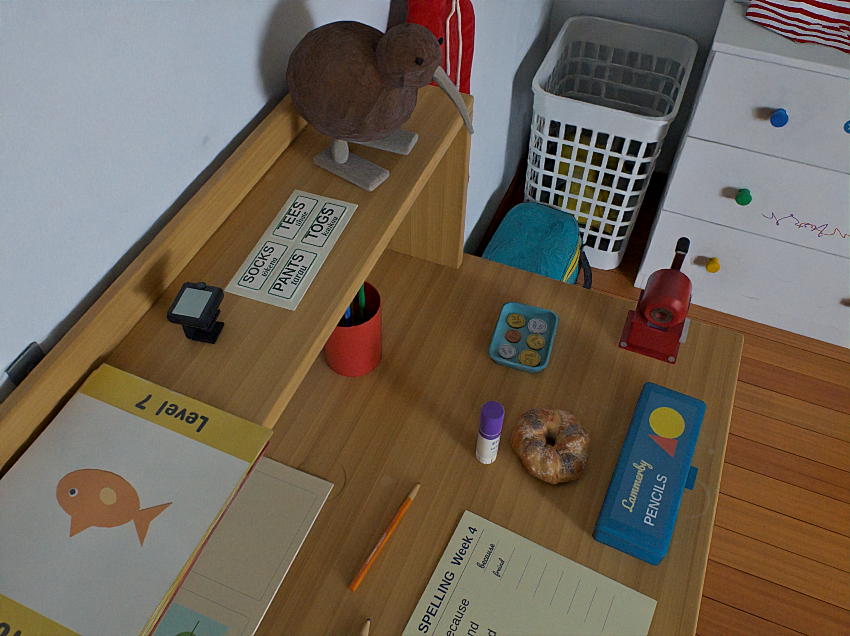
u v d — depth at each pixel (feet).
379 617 2.368
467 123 2.167
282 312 2.035
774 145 5.000
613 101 6.700
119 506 1.623
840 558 4.937
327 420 2.838
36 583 1.513
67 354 1.778
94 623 1.464
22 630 1.454
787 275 5.716
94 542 1.570
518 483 2.675
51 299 1.784
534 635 2.333
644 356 3.050
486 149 5.657
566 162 5.904
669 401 2.772
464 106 2.138
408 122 2.600
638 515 2.478
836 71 4.482
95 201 1.824
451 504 2.620
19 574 1.525
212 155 2.238
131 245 2.006
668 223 5.795
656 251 6.041
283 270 2.125
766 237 5.549
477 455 2.721
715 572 4.868
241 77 2.259
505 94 5.701
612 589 2.428
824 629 4.642
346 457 2.736
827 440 5.518
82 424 1.755
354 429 2.814
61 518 1.604
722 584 4.818
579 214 6.251
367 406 2.880
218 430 1.748
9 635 1.448
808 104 4.715
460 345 3.077
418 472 2.700
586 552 2.513
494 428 2.533
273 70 2.420
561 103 5.501
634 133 5.470
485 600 2.402
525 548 2.515
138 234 2.020
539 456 2.651
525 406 2.887
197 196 2.132
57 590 1.504
